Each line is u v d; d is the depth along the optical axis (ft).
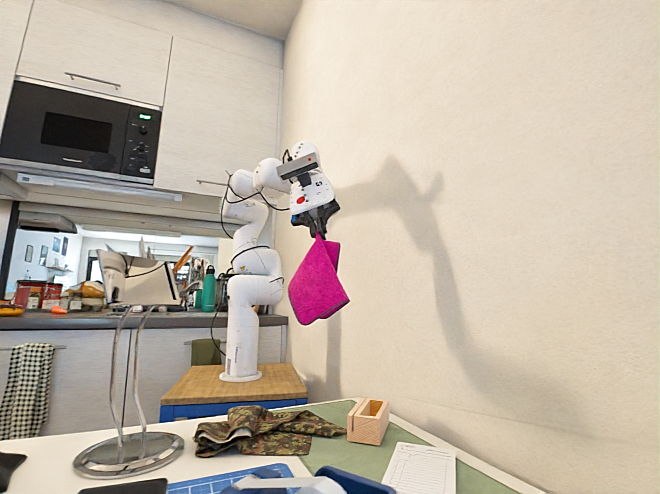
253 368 3.120
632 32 1.209
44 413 3.366
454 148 2.038
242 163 5.684
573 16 1.419
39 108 4.457
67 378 3.570
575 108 1.391
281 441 1.722
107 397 3.710
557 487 1.321
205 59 5.664
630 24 1.216
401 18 2.702
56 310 4.253
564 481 1.299
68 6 4.805
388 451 1.627
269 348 4.637
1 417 3.158
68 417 3.518
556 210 1.436
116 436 1.748
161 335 4.060
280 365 3.756
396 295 2.459
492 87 1.805
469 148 1.927
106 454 1.468
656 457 1.047
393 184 2.617
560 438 1.332
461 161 1.977
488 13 1.865
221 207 3.527
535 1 1.595
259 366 3.682
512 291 1.600
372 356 2.683
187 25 5.649
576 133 1.381
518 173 1.622
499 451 1.579
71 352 3.624
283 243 5.324
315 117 4.437
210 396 2.514
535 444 1.424
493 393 1.643
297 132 5.142
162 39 5.379
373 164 2.928
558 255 1.413
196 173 5.308
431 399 2.034
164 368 4.018
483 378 1.705
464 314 1.860
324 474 0.967
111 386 1.549
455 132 2.041
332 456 1.572
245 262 3.379
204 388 2.736
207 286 5.671
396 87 2.690
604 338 1.226
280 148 6.038
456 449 1.652
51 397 3.479
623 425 1.142
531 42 1.603
